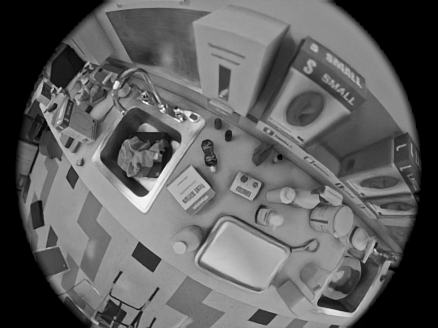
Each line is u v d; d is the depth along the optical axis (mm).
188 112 538
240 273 510
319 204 562
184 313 1206
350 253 666
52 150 1298
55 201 1394
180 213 555
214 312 1218
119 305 1120
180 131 609
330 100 191
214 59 221
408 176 144
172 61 447
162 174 578
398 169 160
